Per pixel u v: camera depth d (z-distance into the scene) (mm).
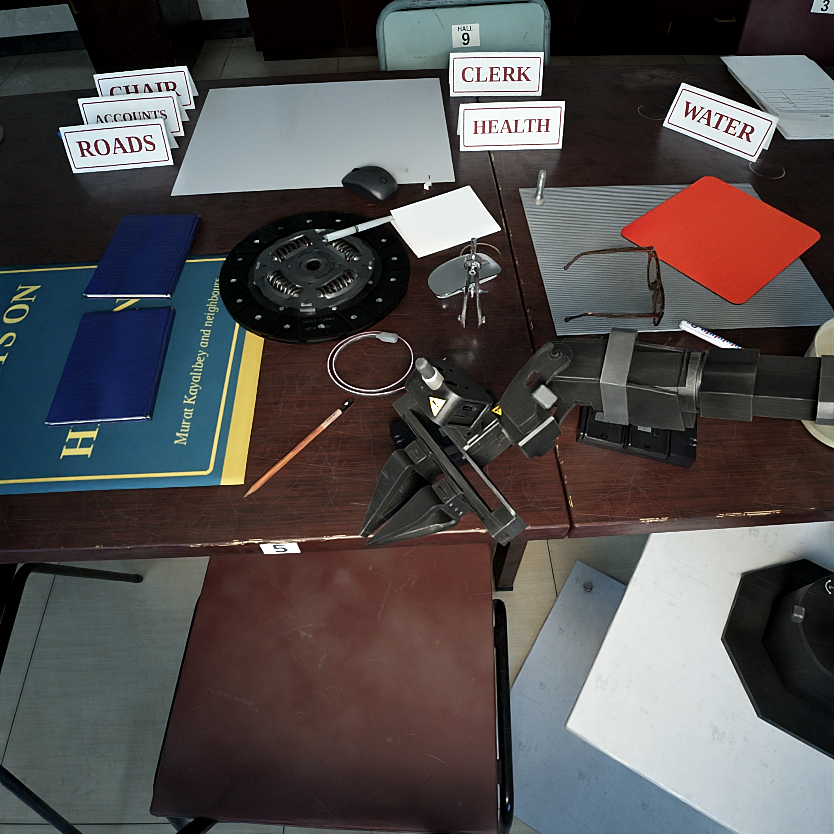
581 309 816
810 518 650
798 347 775
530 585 1352
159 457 687
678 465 667
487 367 761
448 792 709
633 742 584
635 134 1095
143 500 655
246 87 1226
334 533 629
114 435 706
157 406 731
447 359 770
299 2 2710
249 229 938
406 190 994
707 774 565
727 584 678
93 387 735
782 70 1223
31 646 1280
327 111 1156
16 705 1207
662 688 614
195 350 785
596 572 1355
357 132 1106
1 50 3111
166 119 1097
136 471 676
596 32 2807
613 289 839
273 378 756
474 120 1034
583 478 664
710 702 604
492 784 713
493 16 1427
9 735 1173
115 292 838
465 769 723
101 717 1195
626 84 1215
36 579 1373
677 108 1085
